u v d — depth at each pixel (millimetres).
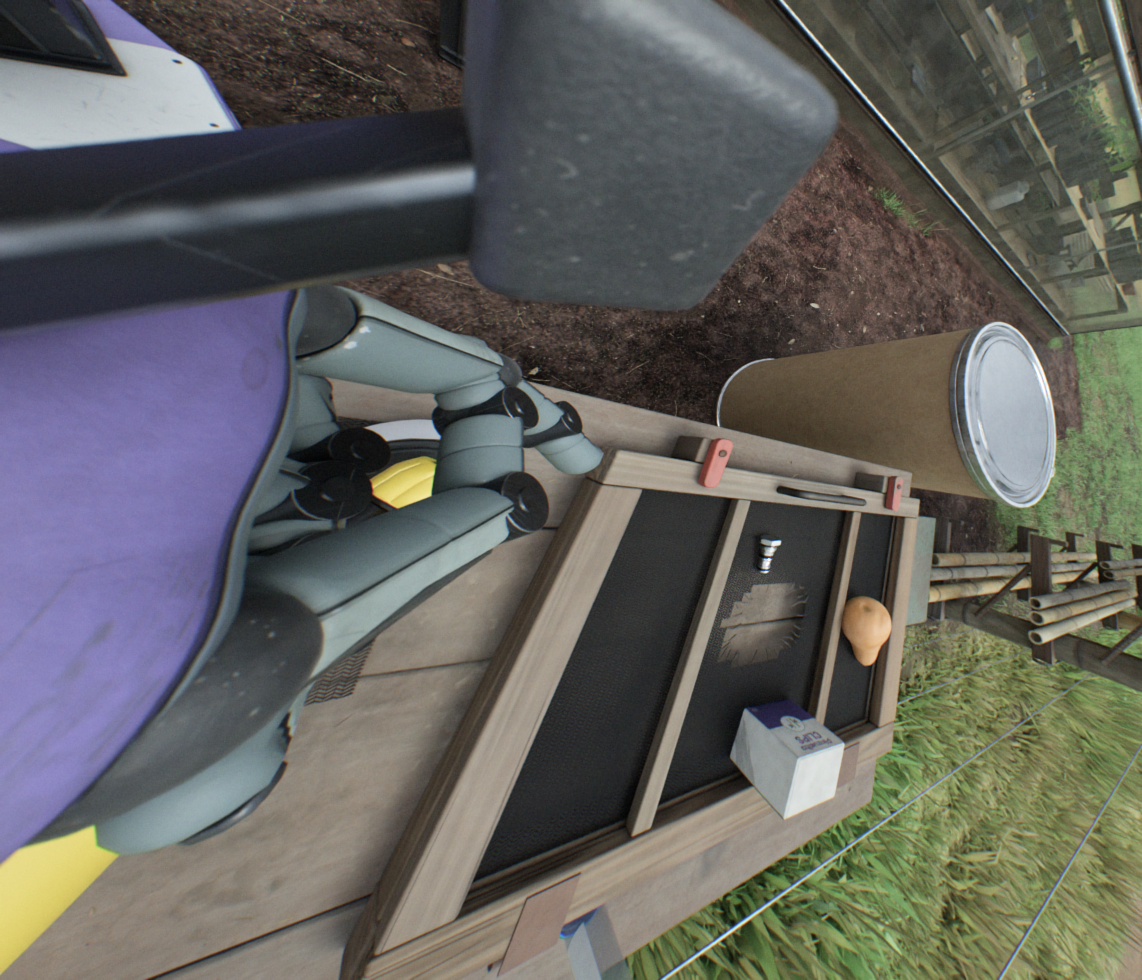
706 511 463
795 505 515
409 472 166
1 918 88
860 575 575
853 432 959
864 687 542
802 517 561
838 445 1009
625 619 357
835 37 2442
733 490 430
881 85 2097
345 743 261
